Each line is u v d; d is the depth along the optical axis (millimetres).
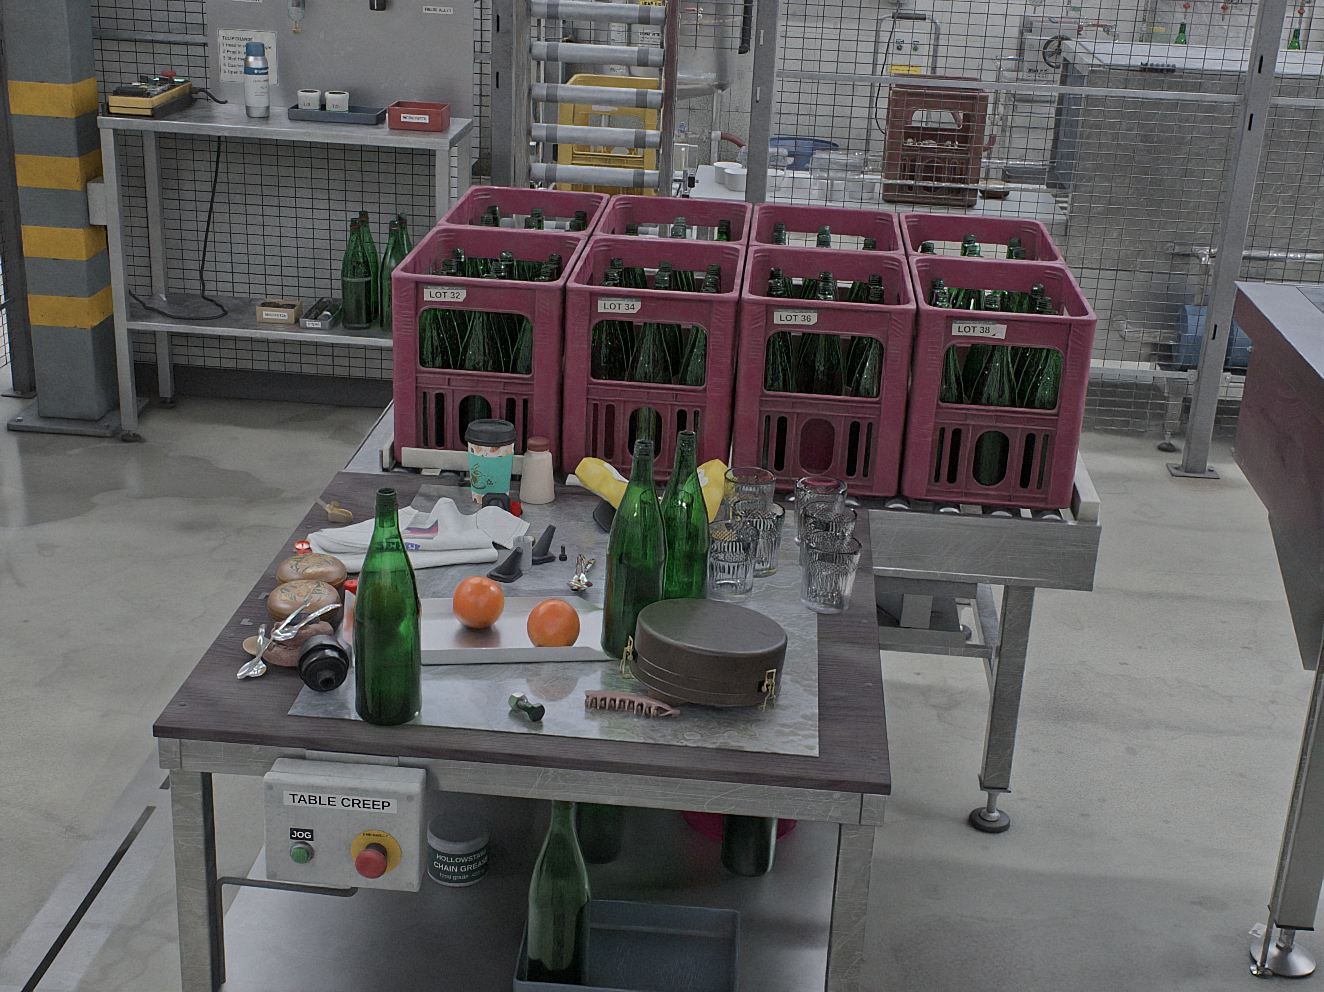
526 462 3018
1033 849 3276
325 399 5474
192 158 5213
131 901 2995
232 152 5146
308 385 5462
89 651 3847
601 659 2482
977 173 5542
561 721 2314
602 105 4744
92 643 3884
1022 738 3673
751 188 5033
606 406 3208
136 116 4748
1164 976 2933
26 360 5398
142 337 5427
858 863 2268
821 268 3372
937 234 3735
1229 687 3941
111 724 3553
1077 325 2980
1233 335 5337
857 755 2271
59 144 4881
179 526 4520
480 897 2679
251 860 3124
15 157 4904
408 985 2473
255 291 5345
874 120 8708
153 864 3100
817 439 3199
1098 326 5586
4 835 3166
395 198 5161
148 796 3307
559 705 2355
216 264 5324
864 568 2842
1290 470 2433
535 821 2885
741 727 2322
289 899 2652
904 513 3092
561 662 2474
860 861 2267
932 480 3107
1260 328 2524
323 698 2344
